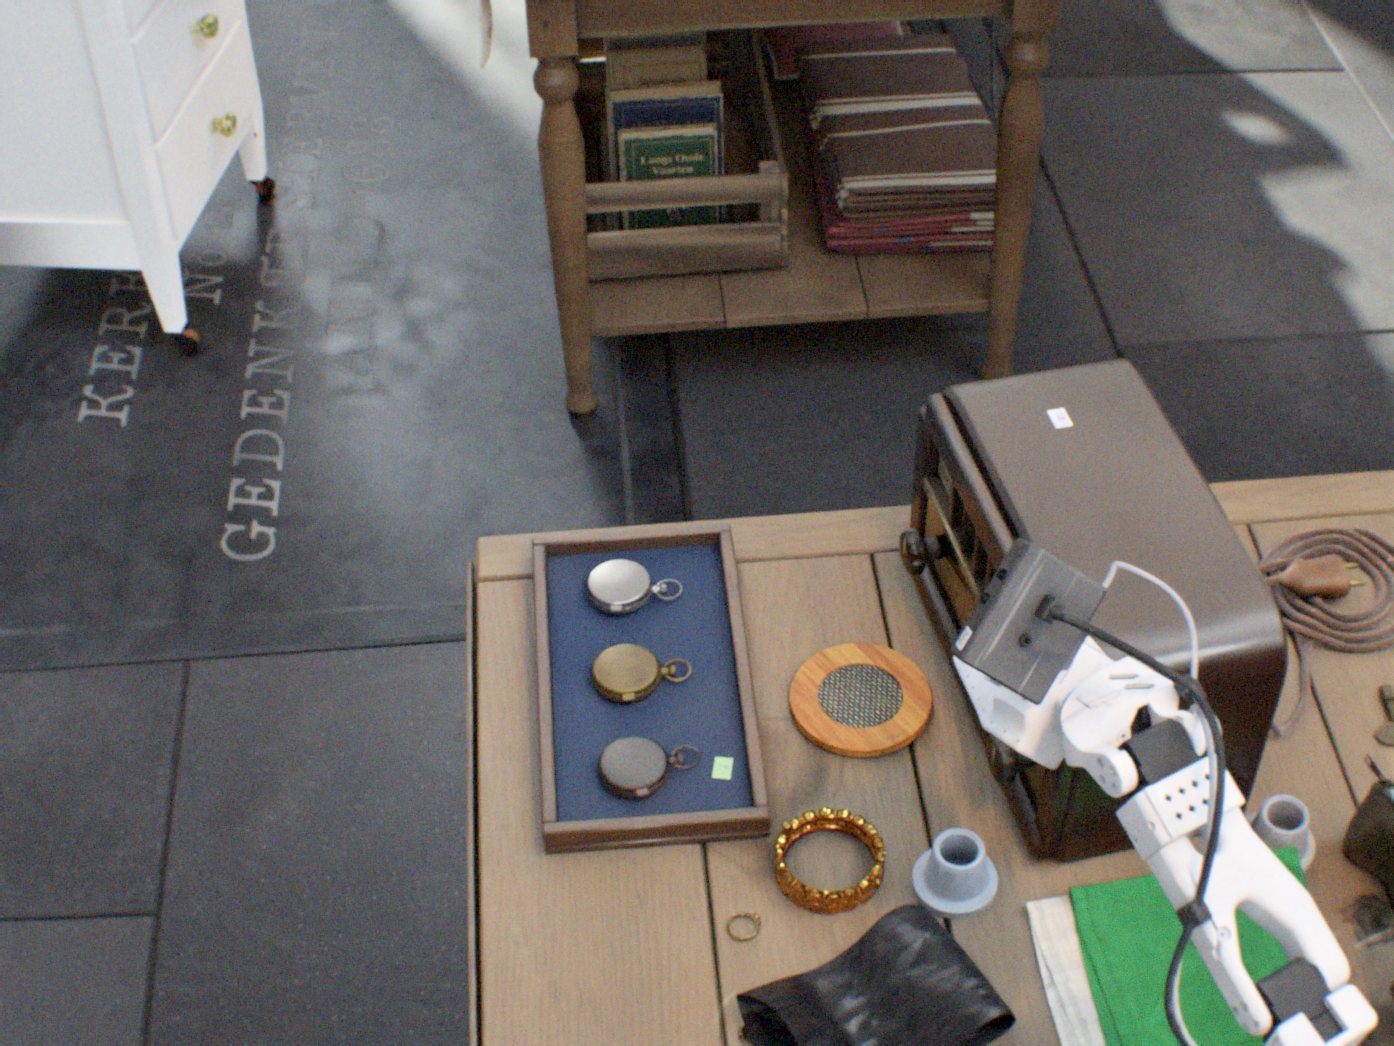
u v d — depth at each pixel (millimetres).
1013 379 1313
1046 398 1293
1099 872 1240
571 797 1284
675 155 2635
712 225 2667
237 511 2618
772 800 1292
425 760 2296
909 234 2729
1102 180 3150
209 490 2651
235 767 2292
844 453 2673
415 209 3131
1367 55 3461
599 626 1397
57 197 2682
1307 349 2820
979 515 1242
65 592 2512
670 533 1445
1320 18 3563
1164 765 906
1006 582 910
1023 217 2543
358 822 2229
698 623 1396
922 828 1271
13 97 2564
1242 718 1174
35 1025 2025
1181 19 3552
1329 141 3238
